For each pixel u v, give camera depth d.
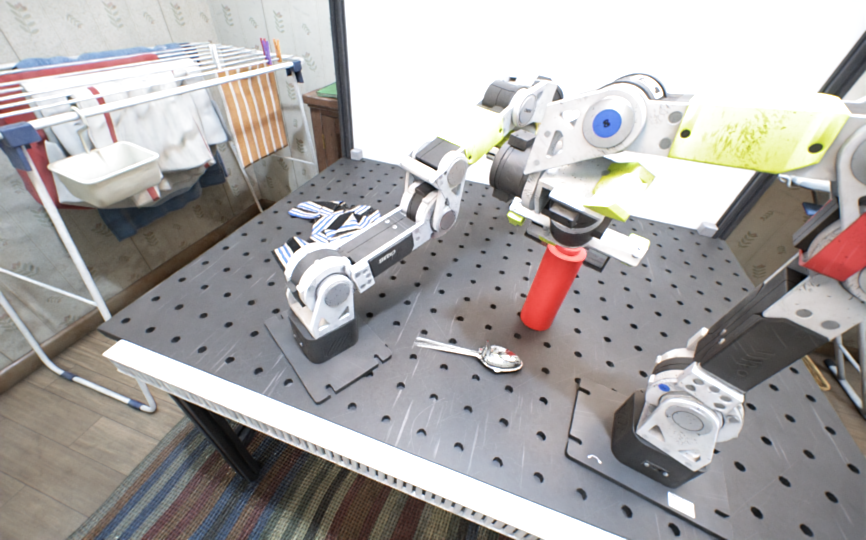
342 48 0.865
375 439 0.419
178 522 0.904
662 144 0.248
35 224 1.113
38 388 1.158
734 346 0.278
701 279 0.719
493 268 0.694
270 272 0.634
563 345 0.554
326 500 0.969
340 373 0.474
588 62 0.742
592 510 0.377
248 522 0.917
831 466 0.435
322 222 0.746
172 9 1.336
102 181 0.725
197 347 0.499
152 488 0.957
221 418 0.769
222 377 0.466
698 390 0.310
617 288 0.675
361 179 0.957
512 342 0.551
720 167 0.782
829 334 0.237
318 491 0.984
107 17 1.151
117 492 0.943
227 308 0.560
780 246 1.342
